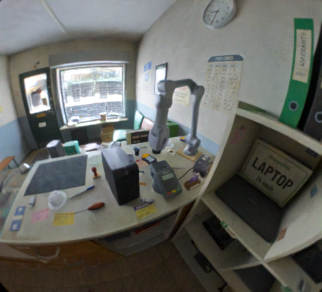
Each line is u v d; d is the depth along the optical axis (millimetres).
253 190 409
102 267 541
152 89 1659
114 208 379
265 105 421
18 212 176
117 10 797
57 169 484
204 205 553
